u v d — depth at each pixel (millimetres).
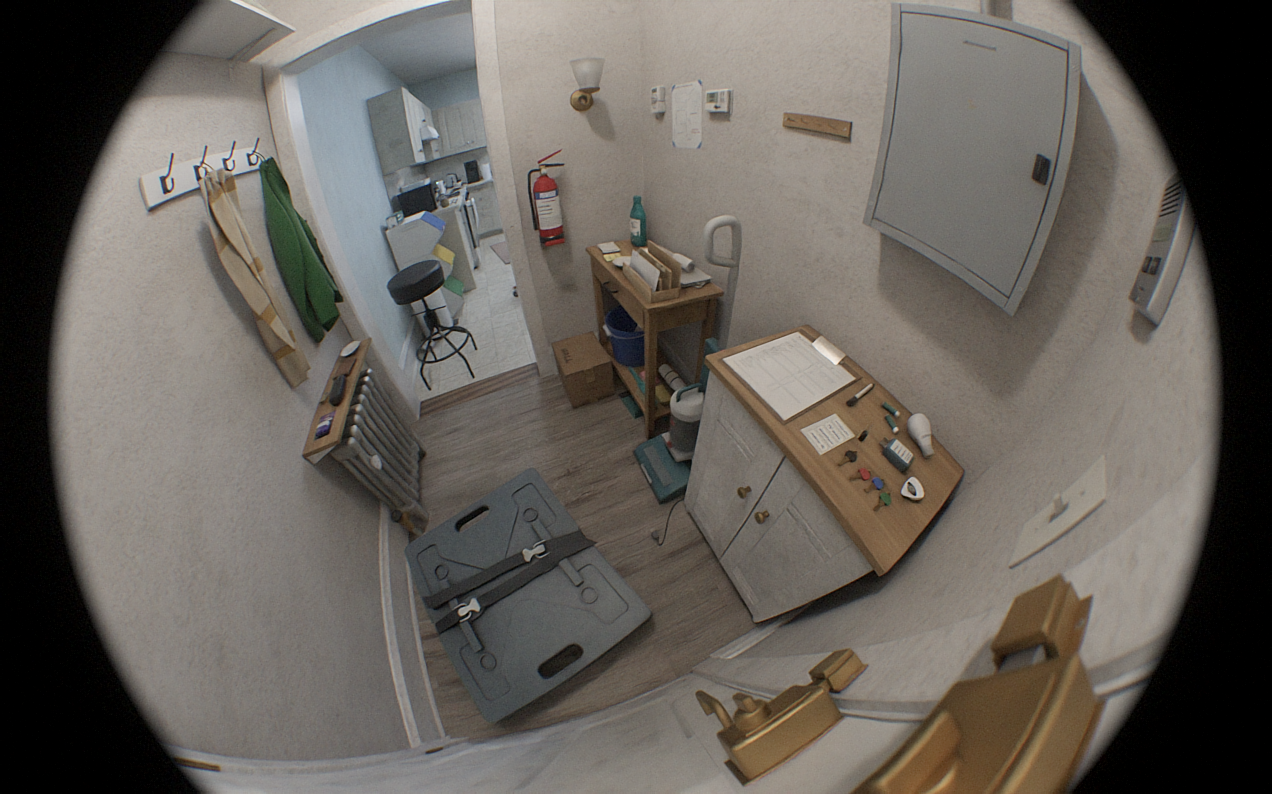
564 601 967
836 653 213
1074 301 185
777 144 695
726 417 789
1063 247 176
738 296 1151
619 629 896
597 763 289
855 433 590
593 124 1167
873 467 529
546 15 709
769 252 920
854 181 551
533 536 1138
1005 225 241
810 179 662
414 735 533
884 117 345
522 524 1172
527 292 1609
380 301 1736
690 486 1180
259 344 587
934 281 472
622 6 762
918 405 598
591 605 959
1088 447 98
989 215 262
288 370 702
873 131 437
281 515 543
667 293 1103
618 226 1588
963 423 484
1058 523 94
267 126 420
